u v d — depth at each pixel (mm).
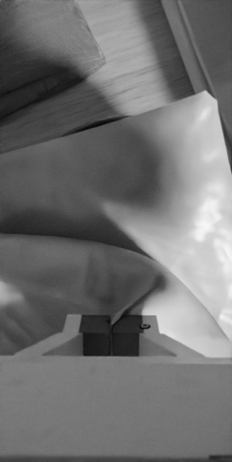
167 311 182
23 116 347
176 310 185
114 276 185
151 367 113
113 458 84
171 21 337
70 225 224
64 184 219
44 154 222
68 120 345
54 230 228
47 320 208
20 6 351
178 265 216
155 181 205
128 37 354
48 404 99
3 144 344
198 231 209
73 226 224
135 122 205
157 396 102
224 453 85
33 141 343
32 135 344
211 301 220
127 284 182
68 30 352
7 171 233
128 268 185
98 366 113
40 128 345
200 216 207
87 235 222
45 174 223
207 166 202
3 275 198
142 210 210
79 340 151
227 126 299
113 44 354
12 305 203
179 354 136
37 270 196
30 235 213
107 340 153
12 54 349
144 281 179
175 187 204
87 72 349
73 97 348
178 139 199
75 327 156
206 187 204
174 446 87
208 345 198
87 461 84
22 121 346
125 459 84
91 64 348
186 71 348
